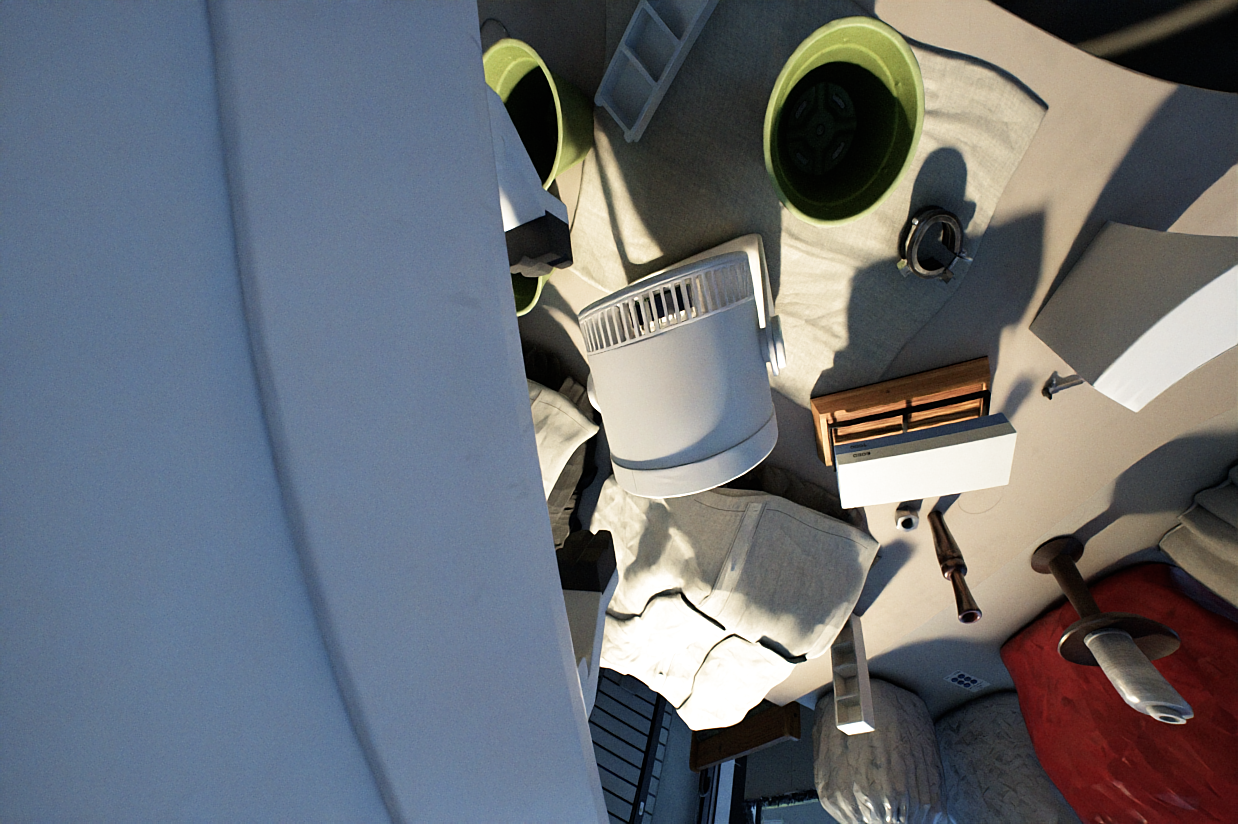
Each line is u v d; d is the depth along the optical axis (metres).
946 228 0.303
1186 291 0.190
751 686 0.573
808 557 0.459
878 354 0.391
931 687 0.698
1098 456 0.337
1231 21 0.386
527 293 0.436
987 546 0.452
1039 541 0.445
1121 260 0.231
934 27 0.244
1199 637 0.333
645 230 0.422
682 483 0.262
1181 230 0.234
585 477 0.650
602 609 0.097
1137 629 0.329
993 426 0.298
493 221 0.052
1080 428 0.333
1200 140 0.212
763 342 0.279
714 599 0.451
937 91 0.263
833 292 0.379
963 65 0.247
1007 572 0.491
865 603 0.597
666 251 0.425
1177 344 0.200
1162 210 0.233
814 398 0.441
